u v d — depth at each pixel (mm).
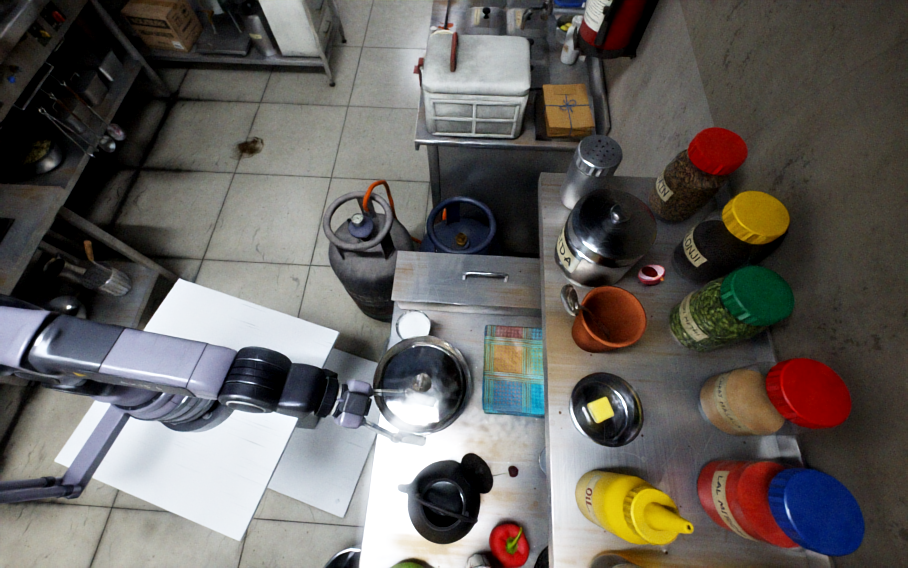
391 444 900
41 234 1282
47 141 1887
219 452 937
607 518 362
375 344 1839
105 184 2234
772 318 403
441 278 976
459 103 1104
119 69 2168
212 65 2635
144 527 1544
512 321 1018
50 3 1729
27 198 1314
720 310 440
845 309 409
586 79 1339
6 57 1580
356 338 1851
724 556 433
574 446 480
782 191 500
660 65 854
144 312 1914
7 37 1536
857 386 392
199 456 934
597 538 440
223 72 2606
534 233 1715
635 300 466
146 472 921
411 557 811
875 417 374
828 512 333
